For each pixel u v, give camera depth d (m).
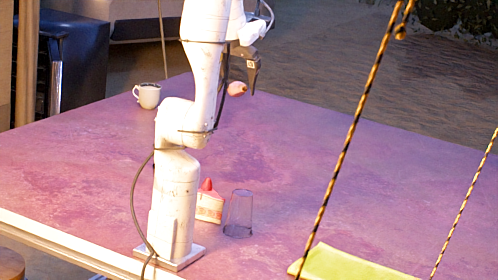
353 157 2.702
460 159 2.796
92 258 2.024
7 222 2.111
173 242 1.929
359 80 6.722
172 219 1.906
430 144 2.895
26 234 2.106
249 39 2.160
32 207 2.132
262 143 2.722
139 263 1.949
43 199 2.180
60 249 2.077
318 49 7.467
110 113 2.812
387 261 2.089
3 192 2.189
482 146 5.647
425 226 2.297
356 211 2.334
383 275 1.989
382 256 2.110
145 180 2.360
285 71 6.717
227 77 1.882
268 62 6.895
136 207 2.201
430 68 7.313
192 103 1.866
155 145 1.878
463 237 2.261
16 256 2.935
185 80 3.232
